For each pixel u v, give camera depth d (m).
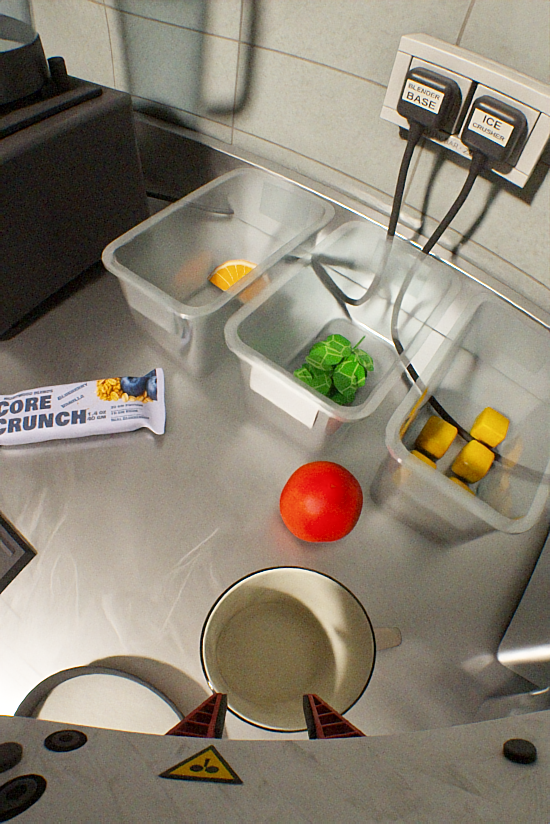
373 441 0.379
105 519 0.318
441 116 0.268
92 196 0.372
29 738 0.071
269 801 0.059
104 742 0.073
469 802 0.057
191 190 0.516
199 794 0.060
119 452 0.346
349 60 0.318
